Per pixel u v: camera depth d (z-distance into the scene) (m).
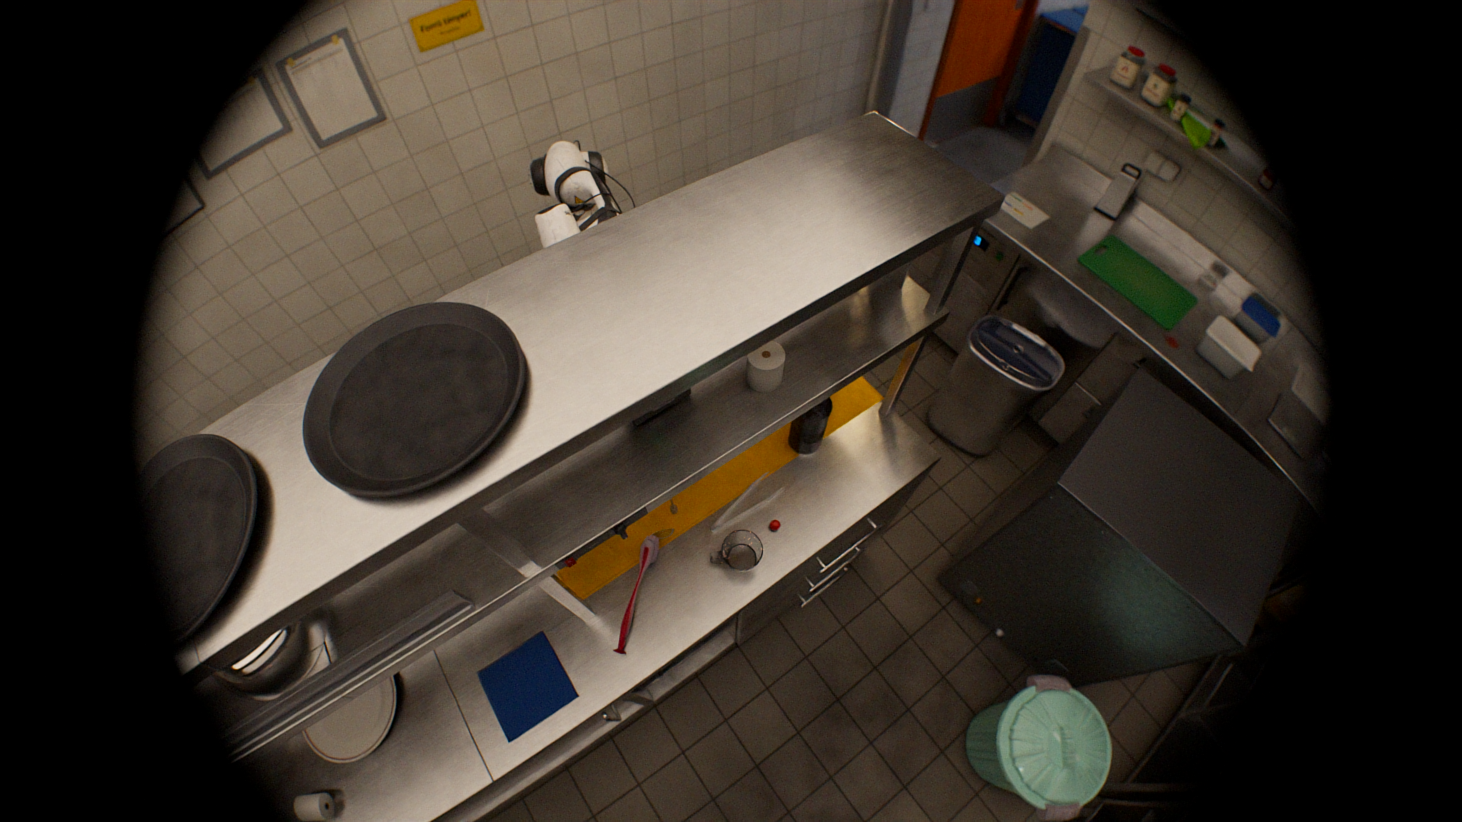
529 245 2.473
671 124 2.450
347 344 0.731
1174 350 1.757
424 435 0.672
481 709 1.190
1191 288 1.927
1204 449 1.426
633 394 0.711
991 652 2.085
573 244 0.864
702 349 0.750
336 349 2.212
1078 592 1.564
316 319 2.055
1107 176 2.169
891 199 0.927
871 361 1.141
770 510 1.453
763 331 0.773
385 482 0.634
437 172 1.959
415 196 1.972
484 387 0.710
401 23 1.504
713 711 1.985
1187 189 1.907
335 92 1.525
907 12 2.608
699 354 0.746
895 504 1.695
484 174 2.086
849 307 1.221
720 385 1.108
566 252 0.854
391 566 0.906
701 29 2.167
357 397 0.703
